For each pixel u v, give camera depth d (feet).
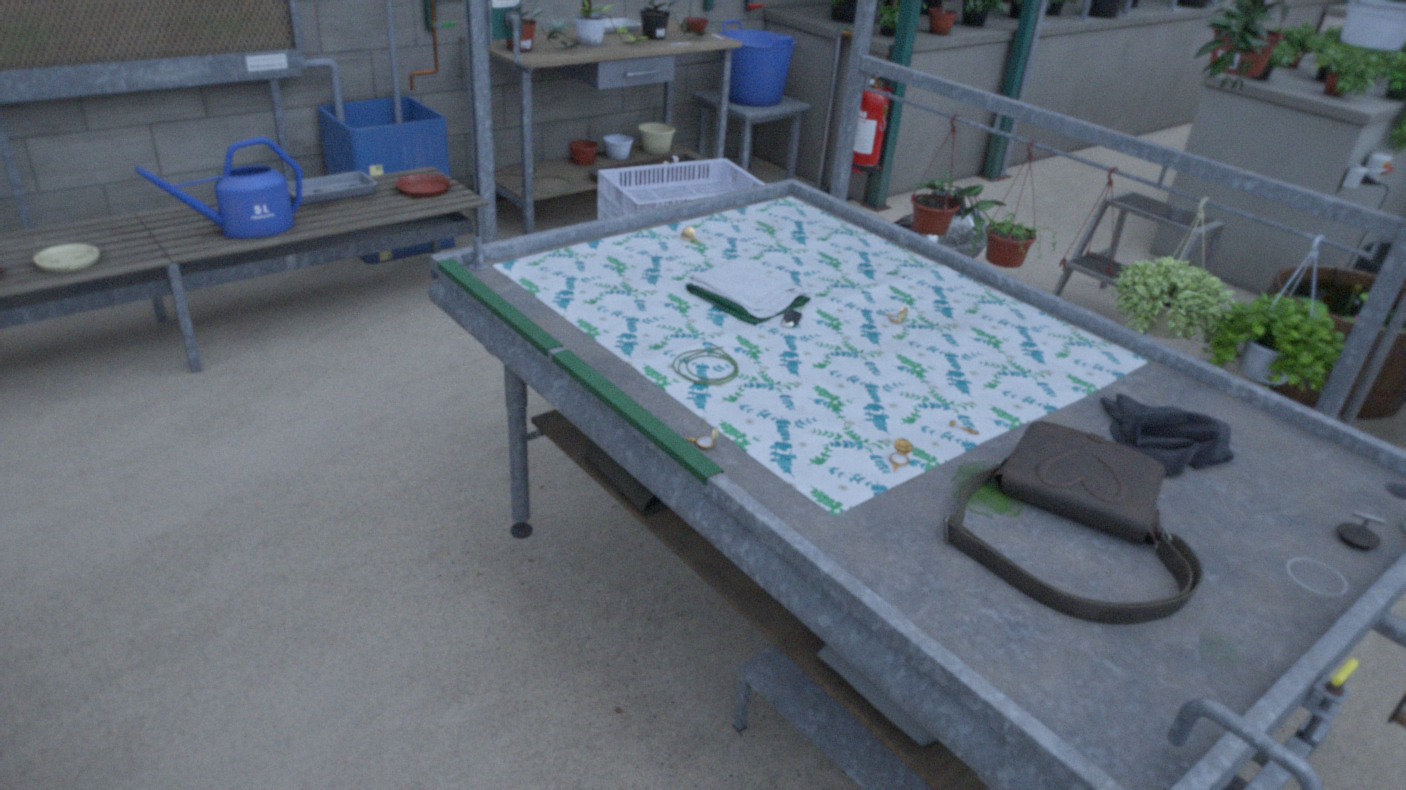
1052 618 4.770
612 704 7.059
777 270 8.098
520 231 14.405
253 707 6.804
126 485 8.756
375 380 10.579
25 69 10.396
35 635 7.208
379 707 6.884
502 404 10.358
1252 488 5.868
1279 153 13.643
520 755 6.630
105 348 10.729
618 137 15.514
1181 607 4.873
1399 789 6.933
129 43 10.989
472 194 12.003
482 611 7.754
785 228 8.920
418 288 12.554
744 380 6.512
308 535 8.367
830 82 16.307
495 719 6.869
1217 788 3.999
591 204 15.560
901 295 7.857
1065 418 6.406
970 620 4.715
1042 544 5.258
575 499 9.065
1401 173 14.788
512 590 7.981
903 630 4.472
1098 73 19.395
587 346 6.756
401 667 7.207
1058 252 15.287
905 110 16.136
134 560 7.952
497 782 6.438
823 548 5.094
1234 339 7.197
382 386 10.486
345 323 11.617
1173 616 4.847
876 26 16.342
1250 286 14.467
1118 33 19.194
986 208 9.351
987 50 16.798
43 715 6.620
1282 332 6.995
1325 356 7.097
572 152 14.887
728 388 6.408
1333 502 5.805
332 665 7.174
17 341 10.717
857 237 8.862
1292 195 6.876
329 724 6.730
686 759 6.702
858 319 7.426
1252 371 7.314
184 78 11.385
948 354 7.039
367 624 7.545
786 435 5.979
